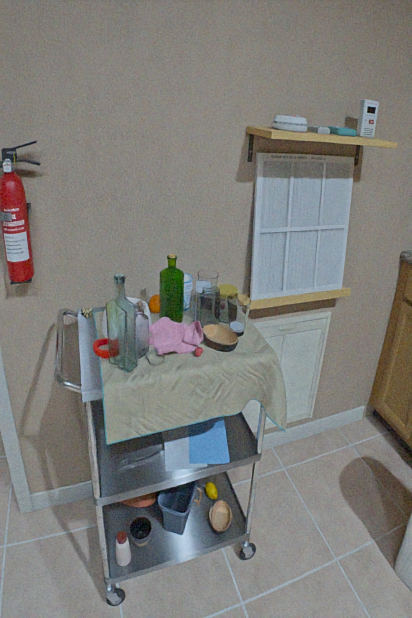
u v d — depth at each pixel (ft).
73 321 4.490
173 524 4.562
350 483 6.027
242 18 3.933
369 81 4.756
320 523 5.401
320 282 5.382
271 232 4.874
